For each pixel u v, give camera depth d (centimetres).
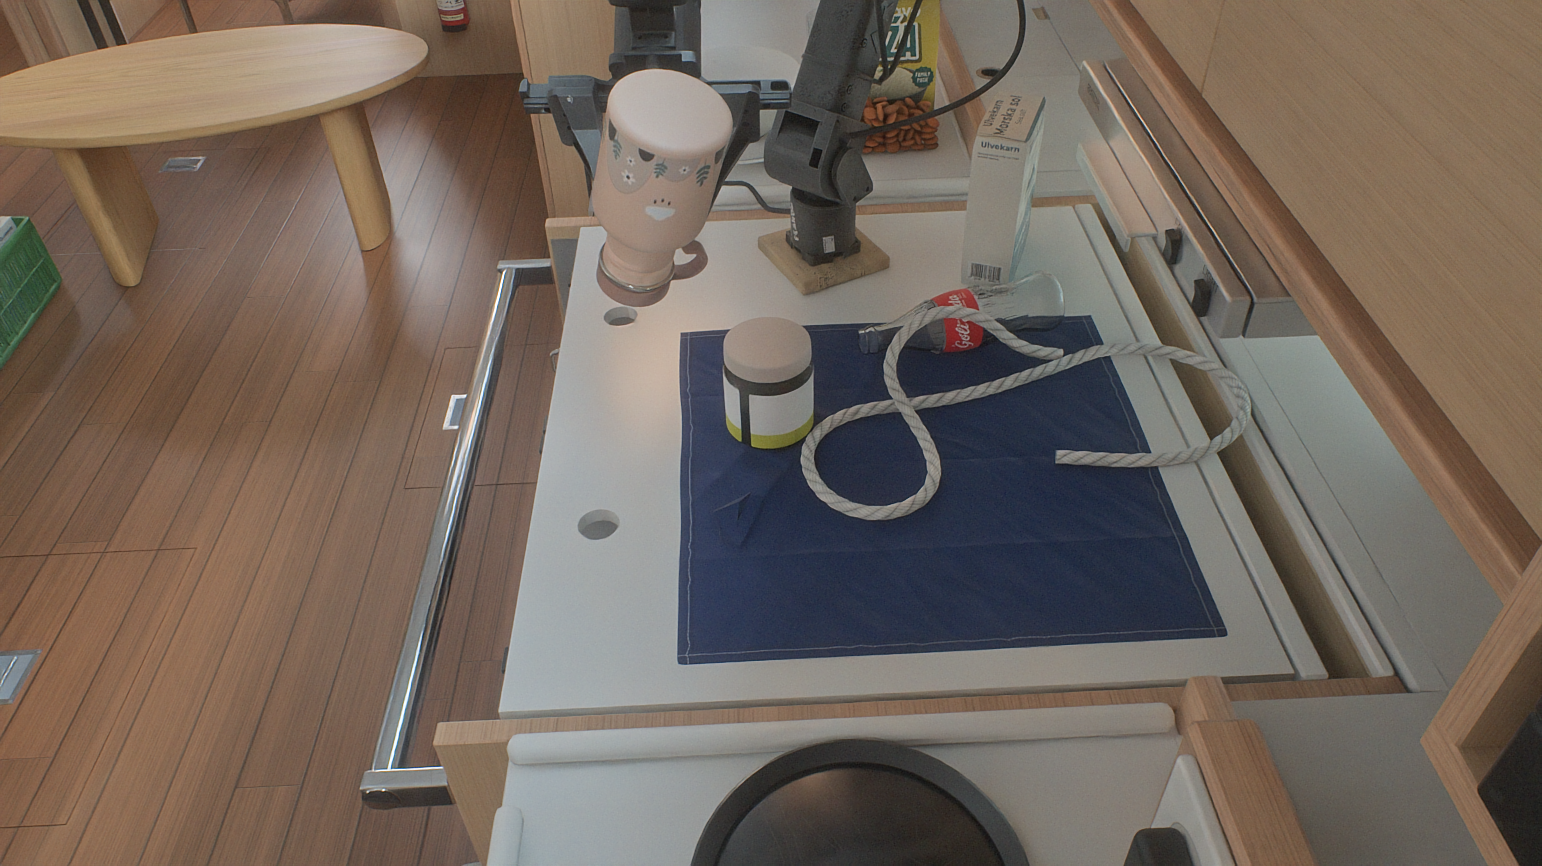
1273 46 72.1
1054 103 130.0
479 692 179.5
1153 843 53.4
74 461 224.1
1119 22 97.9
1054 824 62.8
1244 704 67.8
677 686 70.5
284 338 253.8
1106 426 87.9
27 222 259.3
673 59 70.2
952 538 79.3
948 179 114.7
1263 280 73.9
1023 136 93.3
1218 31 80.3
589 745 65.5
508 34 352.1
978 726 65.8
